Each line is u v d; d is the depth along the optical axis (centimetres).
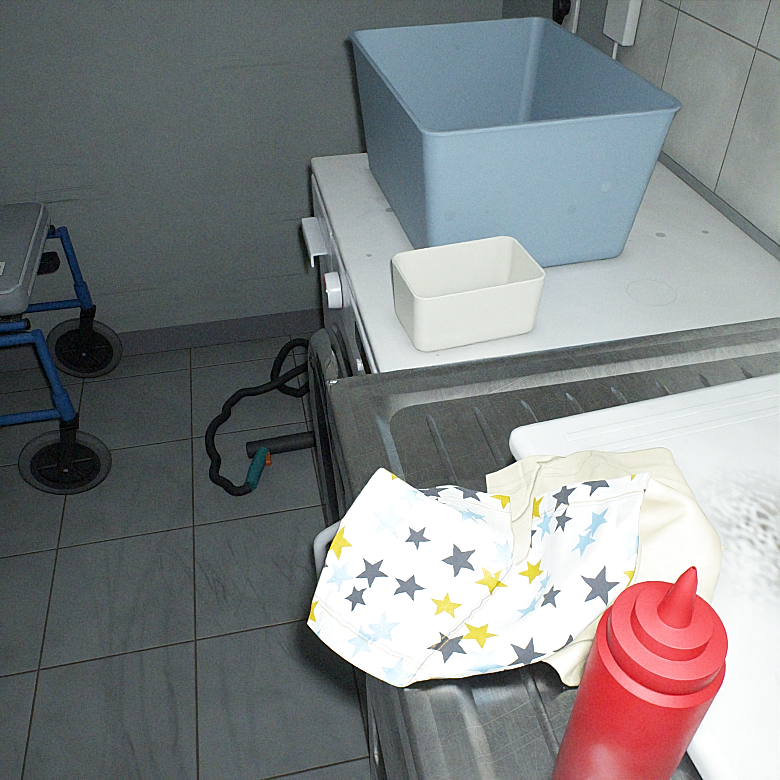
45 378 214.2
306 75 181.9
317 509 176.1
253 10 170.5
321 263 132.2
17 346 212.2
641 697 31.1
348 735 135.3
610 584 47.3
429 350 81.4
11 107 172.7
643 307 88.5
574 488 53.5
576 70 104.5
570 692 47.6
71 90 173.1
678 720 31.5
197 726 136.8
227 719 137.7
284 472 185.4
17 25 162.6
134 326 216.0
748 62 98.0
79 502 178.3
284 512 175.5
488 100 117.8
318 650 148.2
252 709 139.1
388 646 49.0
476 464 63.0
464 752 44.1
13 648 149.0
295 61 179.4
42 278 200.8
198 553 166.6
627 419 62.7
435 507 54.0
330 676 144.0
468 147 80.2
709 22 104.7
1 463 188.4
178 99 179.2
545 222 89.9
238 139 188.3
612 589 47.3
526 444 60.7
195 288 212.4
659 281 92.8
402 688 47.1
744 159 101.5
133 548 167.8
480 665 46.6
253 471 180.3
